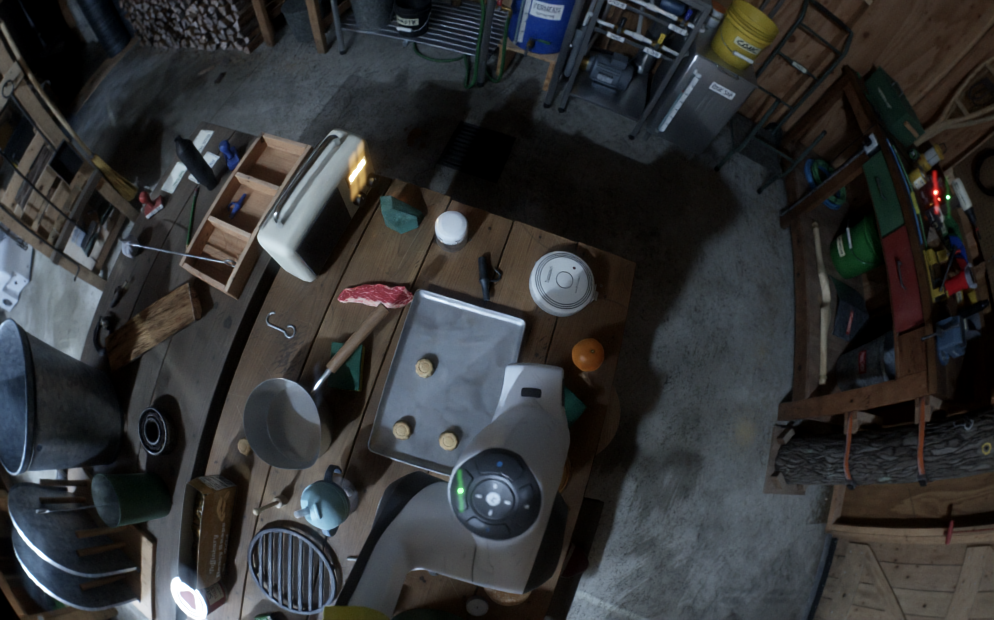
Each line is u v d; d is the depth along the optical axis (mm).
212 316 595
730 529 1276
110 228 1074
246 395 537
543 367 400
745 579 1181
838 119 1888
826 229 1808
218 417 597
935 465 613
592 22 1402
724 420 1468
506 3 2029
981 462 427
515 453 255
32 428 156
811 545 1274
